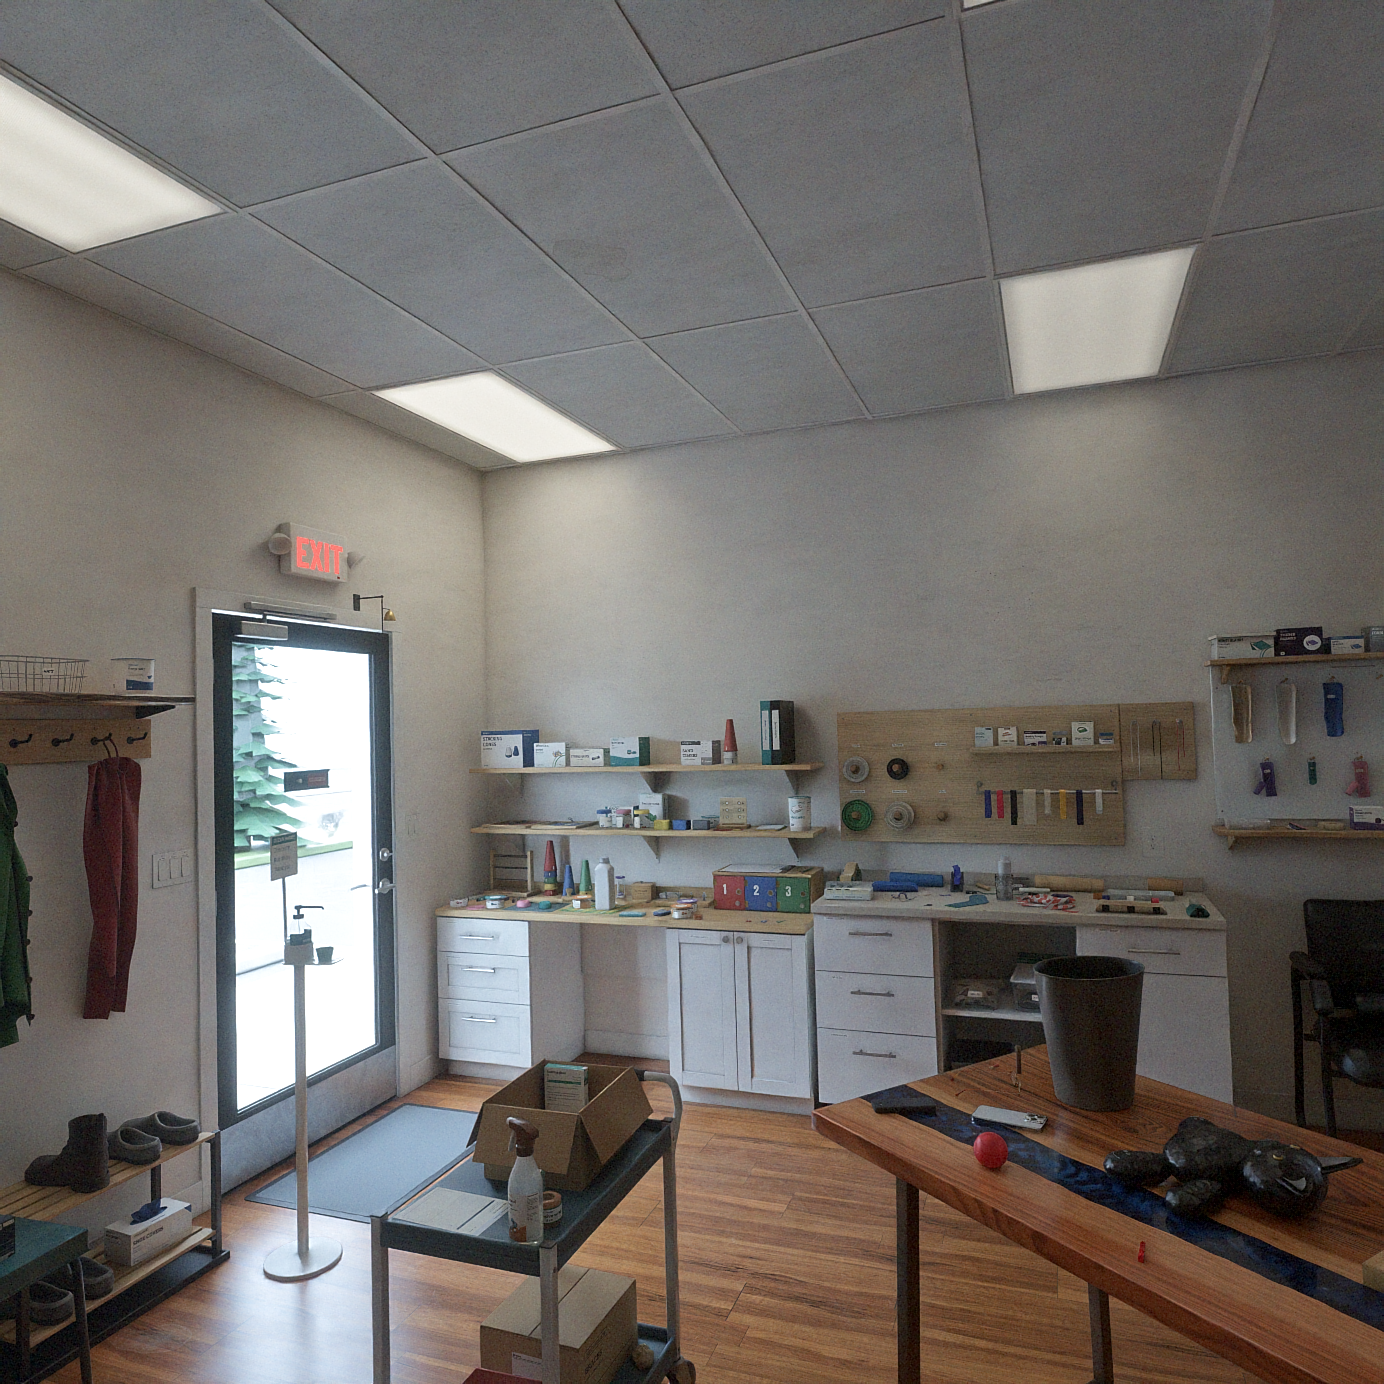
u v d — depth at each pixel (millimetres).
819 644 4548
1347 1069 3318
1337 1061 3363
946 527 4357
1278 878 3876
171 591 3344
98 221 2588
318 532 3949
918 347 3640
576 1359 2063
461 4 1861
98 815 2962
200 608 3438
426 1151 3783
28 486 2888
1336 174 2540
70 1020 2947
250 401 3709
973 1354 2495
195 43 1945
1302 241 2899
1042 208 2668
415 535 4643
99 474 3106
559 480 5048
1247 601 3935
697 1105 4180
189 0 1832
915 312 3327
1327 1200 1728
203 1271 2964
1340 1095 3787
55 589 2954
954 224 2742
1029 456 4240
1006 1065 2441
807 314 3310
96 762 3059
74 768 2990
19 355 2877
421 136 2269
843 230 2757
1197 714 3989
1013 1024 4188
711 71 2072
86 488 3062
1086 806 4110
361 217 2618
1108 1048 2130
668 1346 2266
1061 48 2030
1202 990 3450
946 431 4366
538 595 5077
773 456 4646
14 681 2827
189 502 3428
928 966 3782
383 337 3413
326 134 2251
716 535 4739
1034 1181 1829
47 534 2937
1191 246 2891
